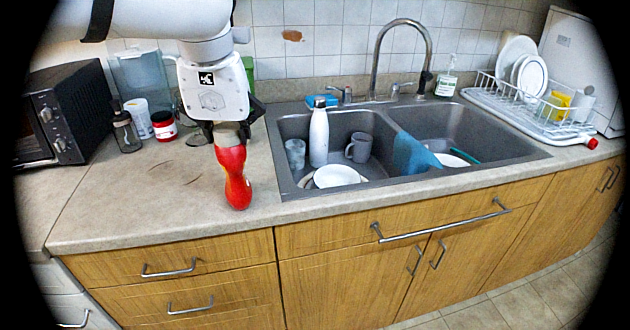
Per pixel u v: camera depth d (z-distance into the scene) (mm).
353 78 1076
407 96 1132
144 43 827
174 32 190
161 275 538
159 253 548
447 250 855
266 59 964
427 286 977
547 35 1071
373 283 849
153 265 566
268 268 668
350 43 1007
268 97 1033
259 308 768
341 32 975
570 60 989
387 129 926
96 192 589
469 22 1069
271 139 803
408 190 626
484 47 1155
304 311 843
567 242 1213
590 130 941
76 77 638
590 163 828
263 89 1010
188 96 392
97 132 733
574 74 984
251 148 765
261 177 655
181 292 642
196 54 329
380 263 789
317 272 732
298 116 957
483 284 1153
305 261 689
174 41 851
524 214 873
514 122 924
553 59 1068
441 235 790
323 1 900
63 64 723
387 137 933
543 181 785
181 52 335
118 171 660
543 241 1081
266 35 918
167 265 576
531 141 845
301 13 905
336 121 1008
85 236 480
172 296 643
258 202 582
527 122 963
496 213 703
